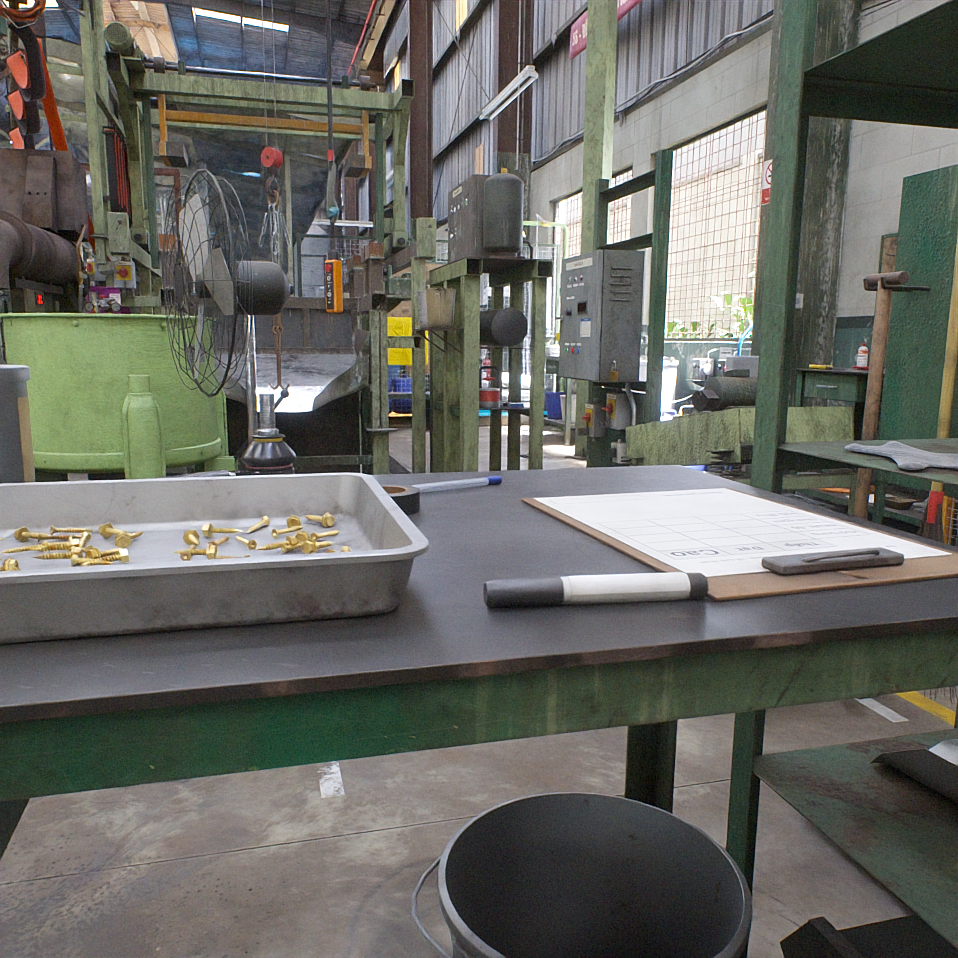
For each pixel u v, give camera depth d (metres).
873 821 0.858
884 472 2.245
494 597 0.462
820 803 0.891
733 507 0.744
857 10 4.797
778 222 0.867
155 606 0.415
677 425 2.481
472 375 4.100
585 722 0.435
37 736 0.364
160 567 0.403
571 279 3.567
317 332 5.189
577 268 3.497
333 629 0.433
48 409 3.012
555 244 9.472
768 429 0.897
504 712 0.422
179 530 0.644
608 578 0.477
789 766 0.969
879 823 0.855
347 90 5.232
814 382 4.577
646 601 0.484
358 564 0.436
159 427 2.970
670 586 0.480
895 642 0.480
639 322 3.372
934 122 0.908
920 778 0.908
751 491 0.847
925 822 0.857
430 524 0.682
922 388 2.107
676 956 0.875
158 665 0.383
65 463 3.025
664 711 0.447
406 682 0.384
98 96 4.745
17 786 0.366
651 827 0.899
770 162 4.928
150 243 5.178
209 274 1.985
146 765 0.379
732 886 0.793
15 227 3.450
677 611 0.467
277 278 2.103
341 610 0.443
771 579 0.521
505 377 9.694
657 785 1.066
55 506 0.628
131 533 0.632
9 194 4.002
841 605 0.480
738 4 6.220
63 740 0.367
